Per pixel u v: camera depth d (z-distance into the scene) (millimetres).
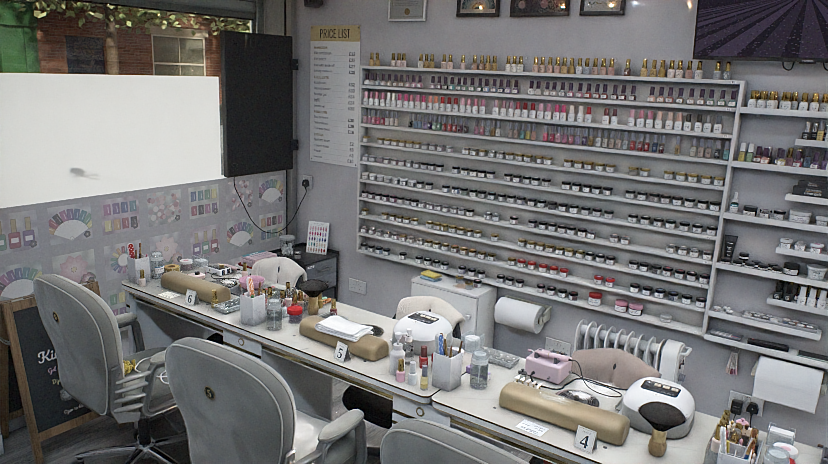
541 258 3603
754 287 3011
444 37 3719
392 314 4298
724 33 2803
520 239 3598
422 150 3849
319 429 2423
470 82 3668
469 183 3785
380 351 2438
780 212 2833
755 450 1904
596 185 3317
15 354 2954
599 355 2539
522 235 3646
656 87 3103
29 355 3007
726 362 3139
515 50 3485
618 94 3211
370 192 4142
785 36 2679
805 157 2807
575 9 3264
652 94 3065
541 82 3428
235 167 4095
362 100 4058
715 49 2845
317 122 4382
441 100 3728
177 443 3071
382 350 2447
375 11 3961
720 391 3178
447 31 3701
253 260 4054
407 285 4184
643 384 2096
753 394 2927
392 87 3895
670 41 3037
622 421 1953
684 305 3133
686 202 3056
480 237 3770
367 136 4087
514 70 3442
